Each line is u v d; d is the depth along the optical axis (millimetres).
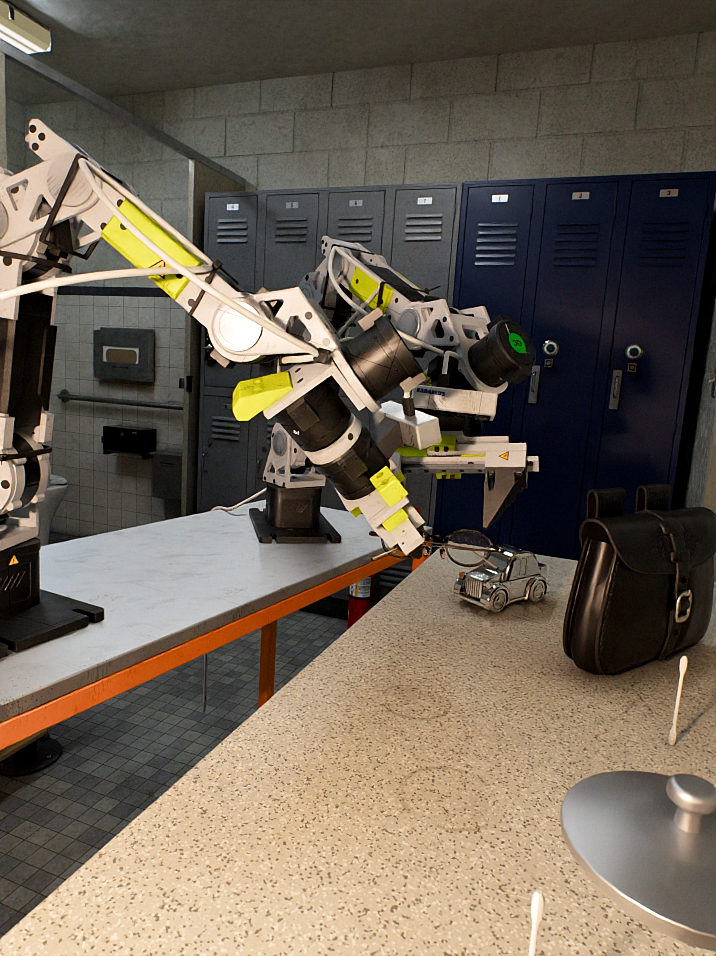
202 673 2450
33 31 2886
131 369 3820
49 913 329
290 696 565
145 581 791
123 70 3366
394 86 3134
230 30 2895
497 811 431
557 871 381
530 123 2939
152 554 903
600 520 616
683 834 245
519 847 398
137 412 3914
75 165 536
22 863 1481
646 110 2768
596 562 621
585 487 2608
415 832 406
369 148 3219
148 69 3335
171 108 3582
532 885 369
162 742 1988
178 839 386
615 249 2464
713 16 2549
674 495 2912
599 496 650
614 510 669
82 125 3805
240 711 2197
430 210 2694
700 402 2462
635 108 2782
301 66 3193
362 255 971
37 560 662
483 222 2624
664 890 223
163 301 3752
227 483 3211
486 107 2997
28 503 651
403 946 324
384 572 2960
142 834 389
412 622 755
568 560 1072
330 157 3296
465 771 473
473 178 3055
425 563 1000
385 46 2946
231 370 3124
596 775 290
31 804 1677
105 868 361
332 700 562
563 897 362
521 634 740
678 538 656
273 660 1395
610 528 610
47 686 528
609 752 510
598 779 286
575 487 2622
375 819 415
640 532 628
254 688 2361
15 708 506
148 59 3225
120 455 4000
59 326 4047
